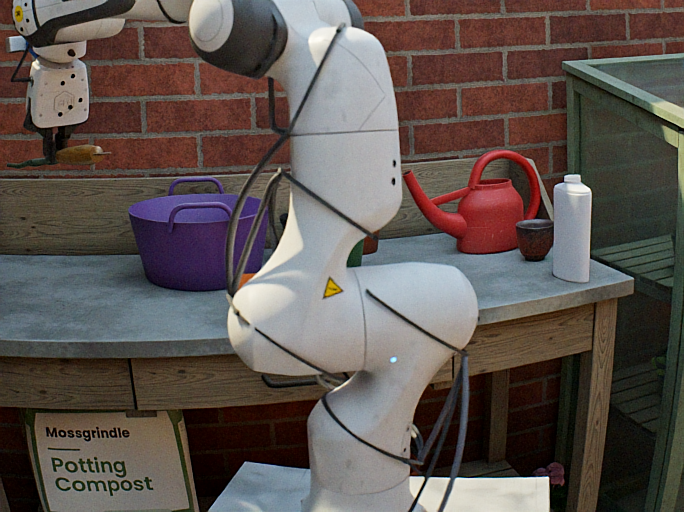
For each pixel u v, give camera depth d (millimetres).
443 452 1613
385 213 725
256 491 884
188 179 1469
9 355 948
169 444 1144
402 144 1638
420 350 696
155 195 1485
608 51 1766
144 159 1516
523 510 798
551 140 1718
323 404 724
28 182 1428
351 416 696
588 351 1188
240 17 752
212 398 1030
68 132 1210
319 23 811
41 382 978
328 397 743
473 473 1533
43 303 1126
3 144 1451
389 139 745
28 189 1427
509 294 1166
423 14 1667
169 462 1139
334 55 747
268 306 690
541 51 1725
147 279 1300
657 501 1183
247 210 1438
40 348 960
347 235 706
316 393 1065
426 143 1650
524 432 1662
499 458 1580
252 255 1288
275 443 1528
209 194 1474
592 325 1180
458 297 720
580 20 1753
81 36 1056
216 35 759
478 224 1425
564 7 1746
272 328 680
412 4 1663
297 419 1544
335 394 741
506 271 1296
